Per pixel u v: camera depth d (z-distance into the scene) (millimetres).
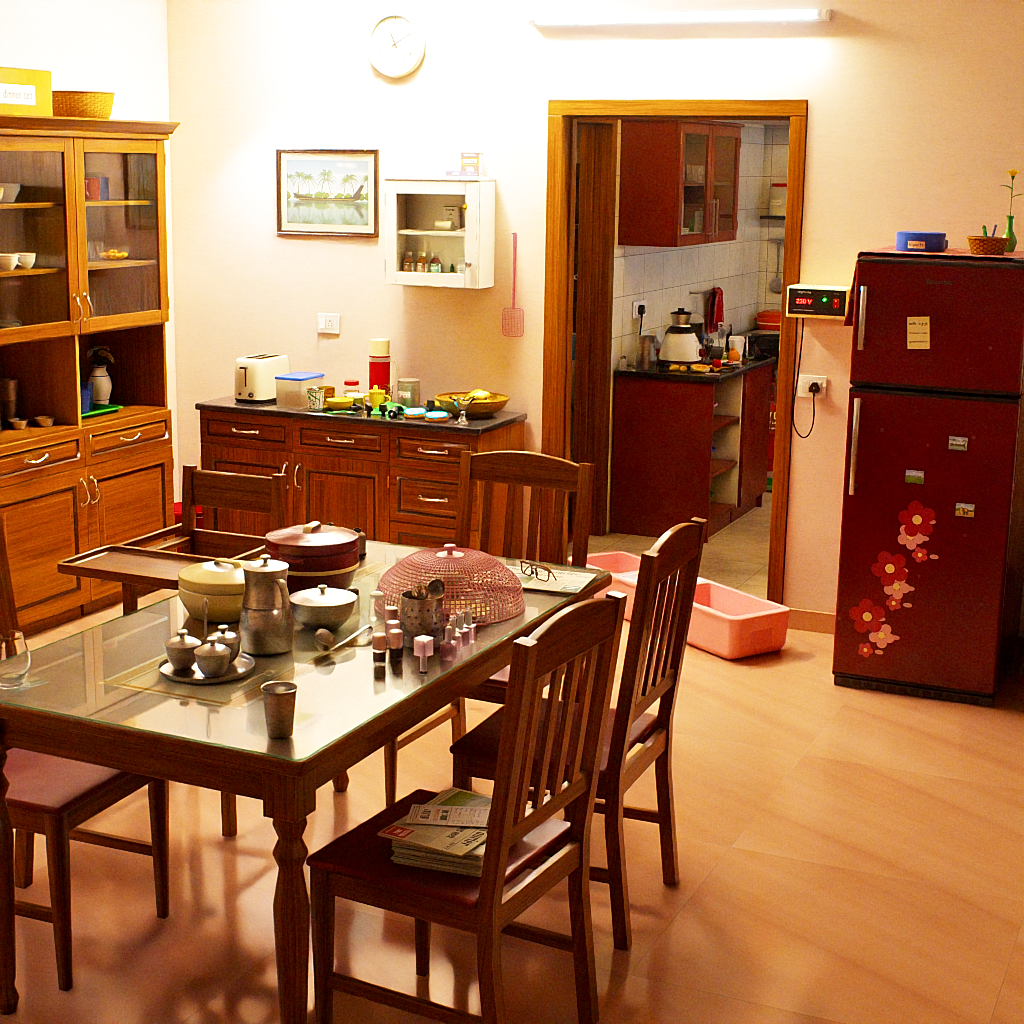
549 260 6673
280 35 7019
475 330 6888
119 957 3739
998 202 5890
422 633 3611
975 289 5343
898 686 5724
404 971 3701
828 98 6079
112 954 3753
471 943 3841
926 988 3652
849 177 6102
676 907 4045
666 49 6307
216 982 3634
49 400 6399
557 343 6732
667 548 3714
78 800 3530
